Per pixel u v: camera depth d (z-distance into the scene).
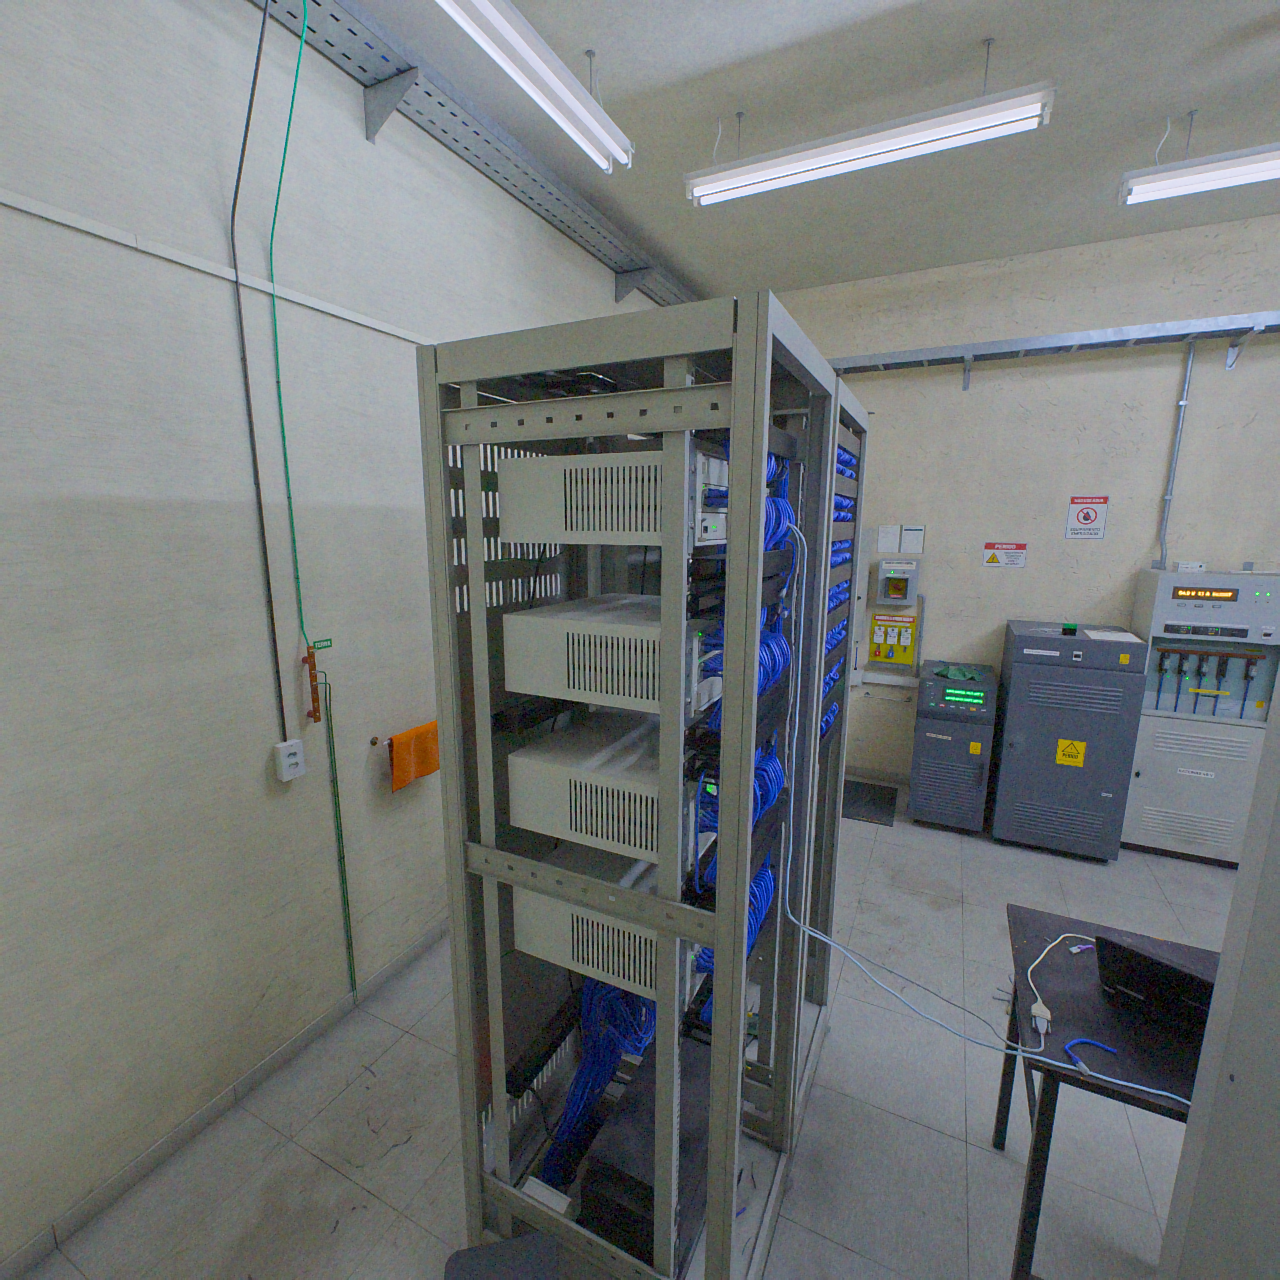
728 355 1.211
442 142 2.396
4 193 1.333
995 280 3.725
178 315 1.654
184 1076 1.840
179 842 1.771
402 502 2.375
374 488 2.256
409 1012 2.354
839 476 1.588
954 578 4.084
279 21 1.818
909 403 4.032
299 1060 2.143
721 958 1.092
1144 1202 1.705
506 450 1.432
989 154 2.665
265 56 1.792
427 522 1.227
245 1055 2.005
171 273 1.631
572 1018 1.669
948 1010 2.374
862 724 4.502
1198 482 3.468
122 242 1.523
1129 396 3.538
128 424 1.576
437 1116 1.943
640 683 1.135
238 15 1.720
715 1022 1.120
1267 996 0.790
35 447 1.422
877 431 4.143
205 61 1.658
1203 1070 0.942
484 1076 1.567
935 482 4.041
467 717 1.393
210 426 1.748
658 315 0.953
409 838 2.559
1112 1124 1.926
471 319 2.616
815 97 2.312
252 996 2.008
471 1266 1.251
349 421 2.141
